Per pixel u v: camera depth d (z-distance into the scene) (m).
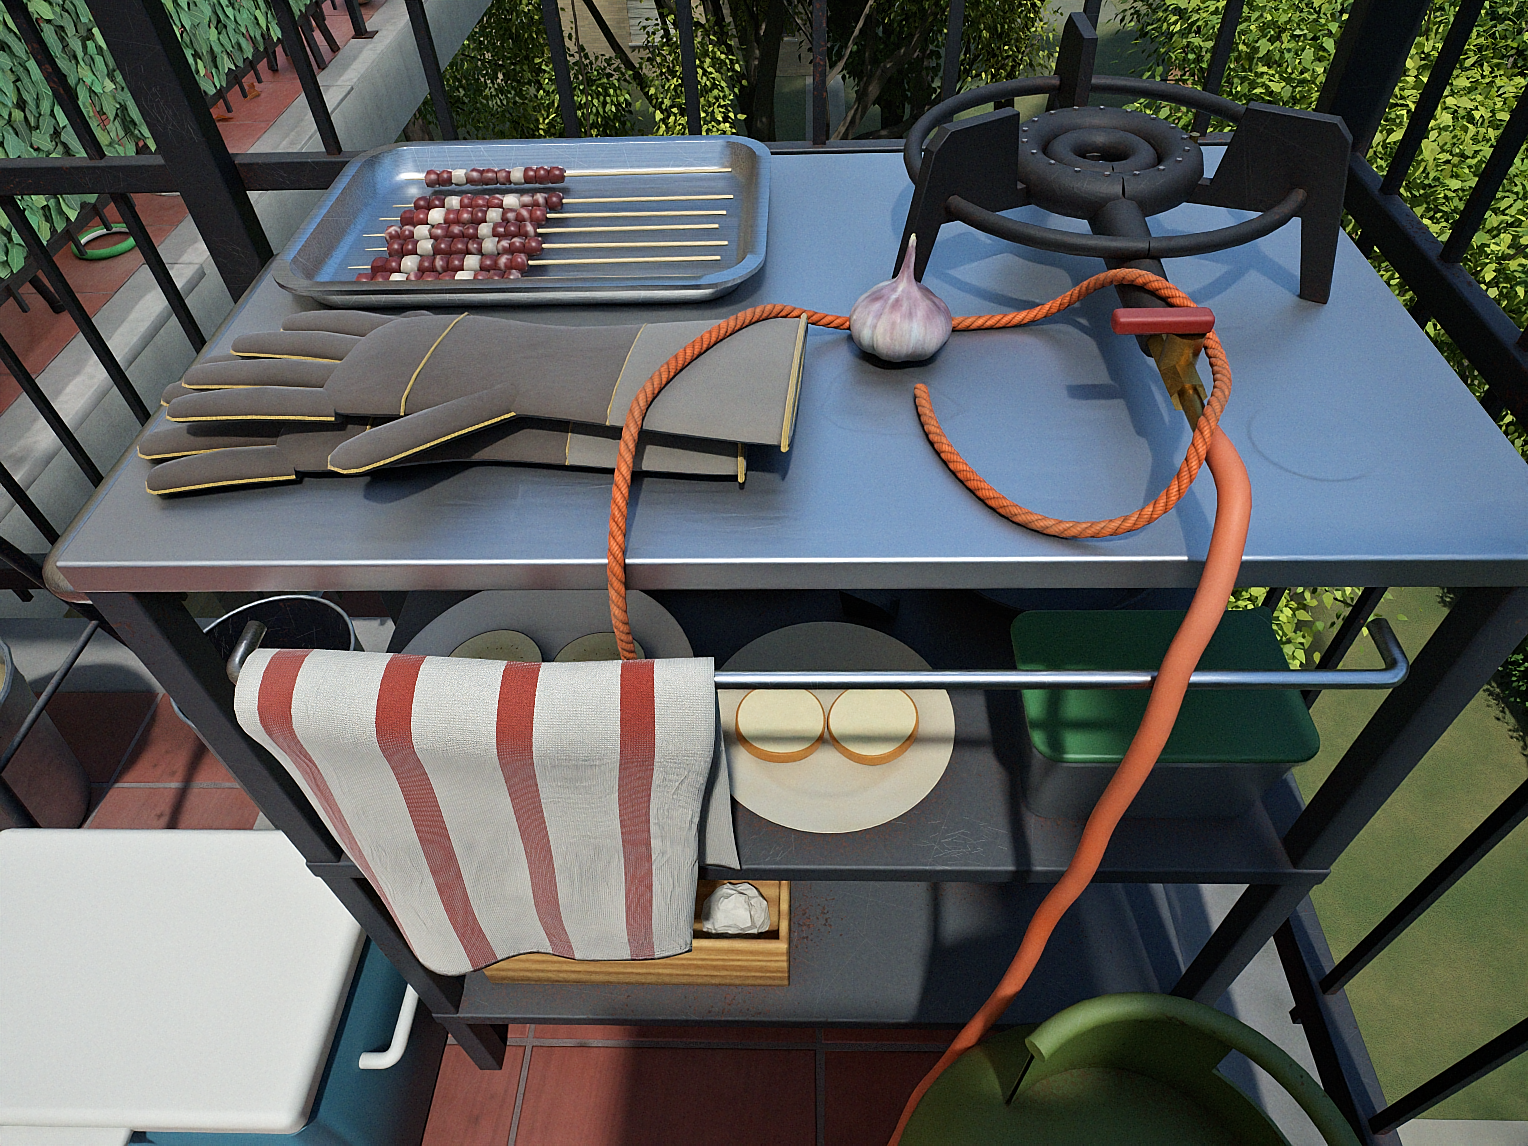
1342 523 0.466
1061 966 0.956
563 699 0.467
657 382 0.486
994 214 0.554
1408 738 0.561
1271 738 0.635
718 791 0.593
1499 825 0.659
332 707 0.469
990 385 0.551
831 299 0.619
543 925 0.643
